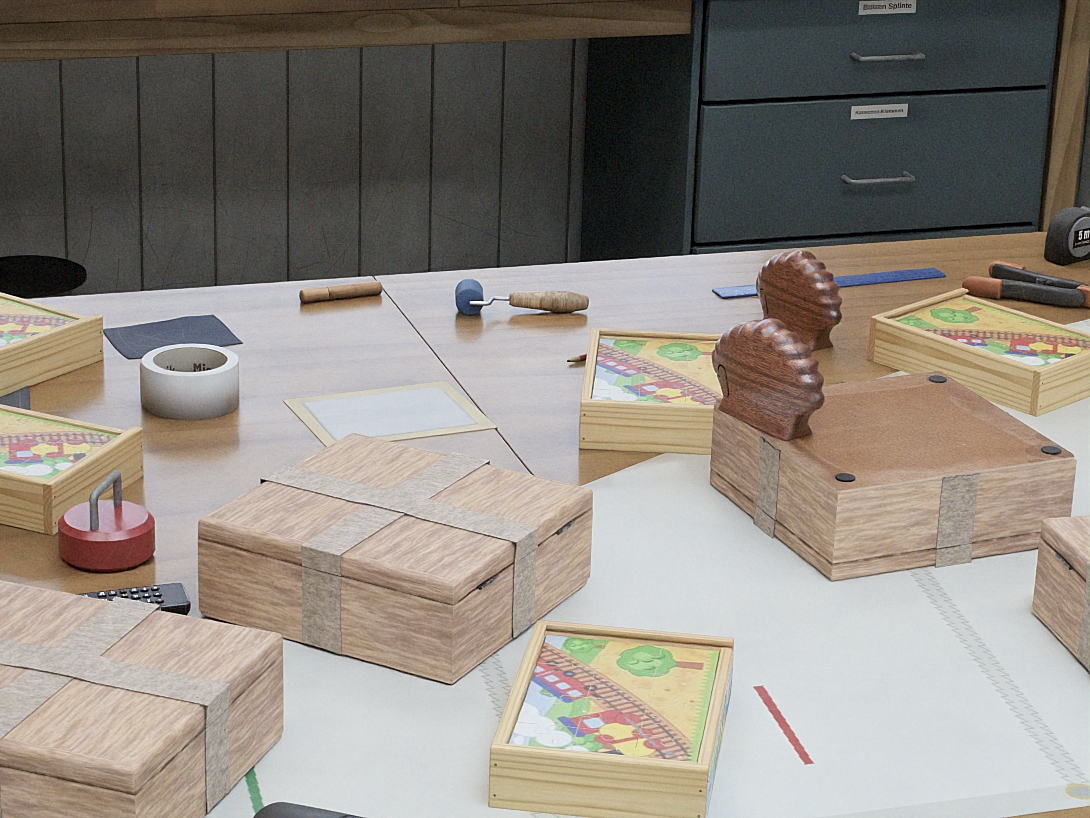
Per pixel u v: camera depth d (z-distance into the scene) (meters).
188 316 3.195
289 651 2.373
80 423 2.741
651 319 3.244
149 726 2.029
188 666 2.124
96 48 4.449
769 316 3.211
